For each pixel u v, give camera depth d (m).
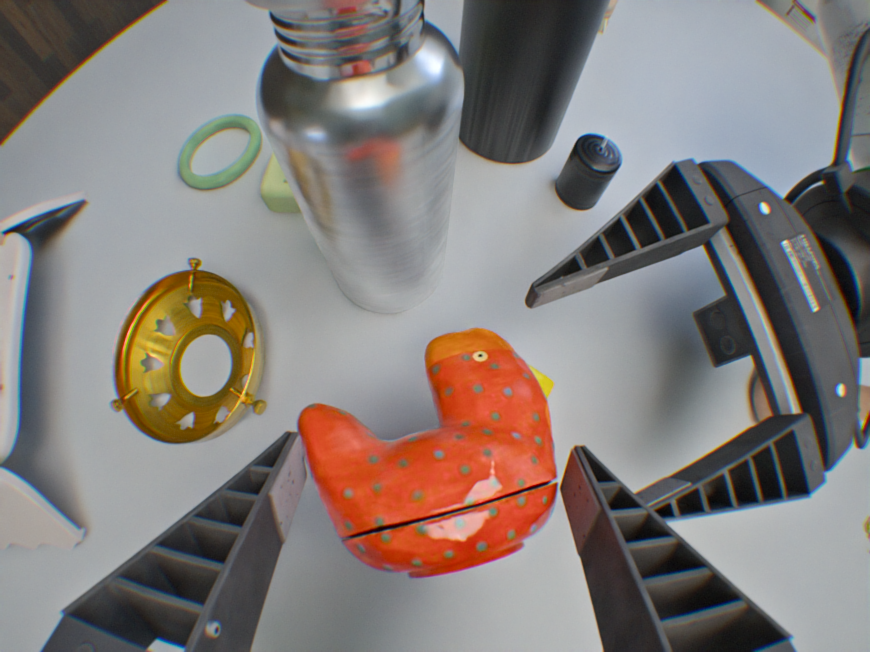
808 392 0.129
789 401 0.137
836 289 0.130
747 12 0.425
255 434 0.238
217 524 0.087
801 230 0.137
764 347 0.147
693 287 0.275
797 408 0.135
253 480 0.112
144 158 0.292
